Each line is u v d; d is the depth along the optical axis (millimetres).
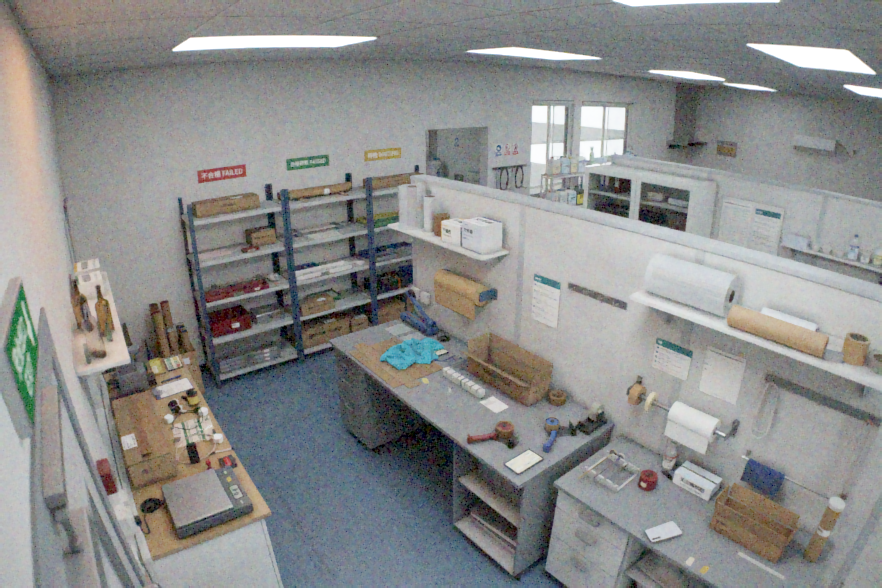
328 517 3268
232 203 4528
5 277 794
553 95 7138
